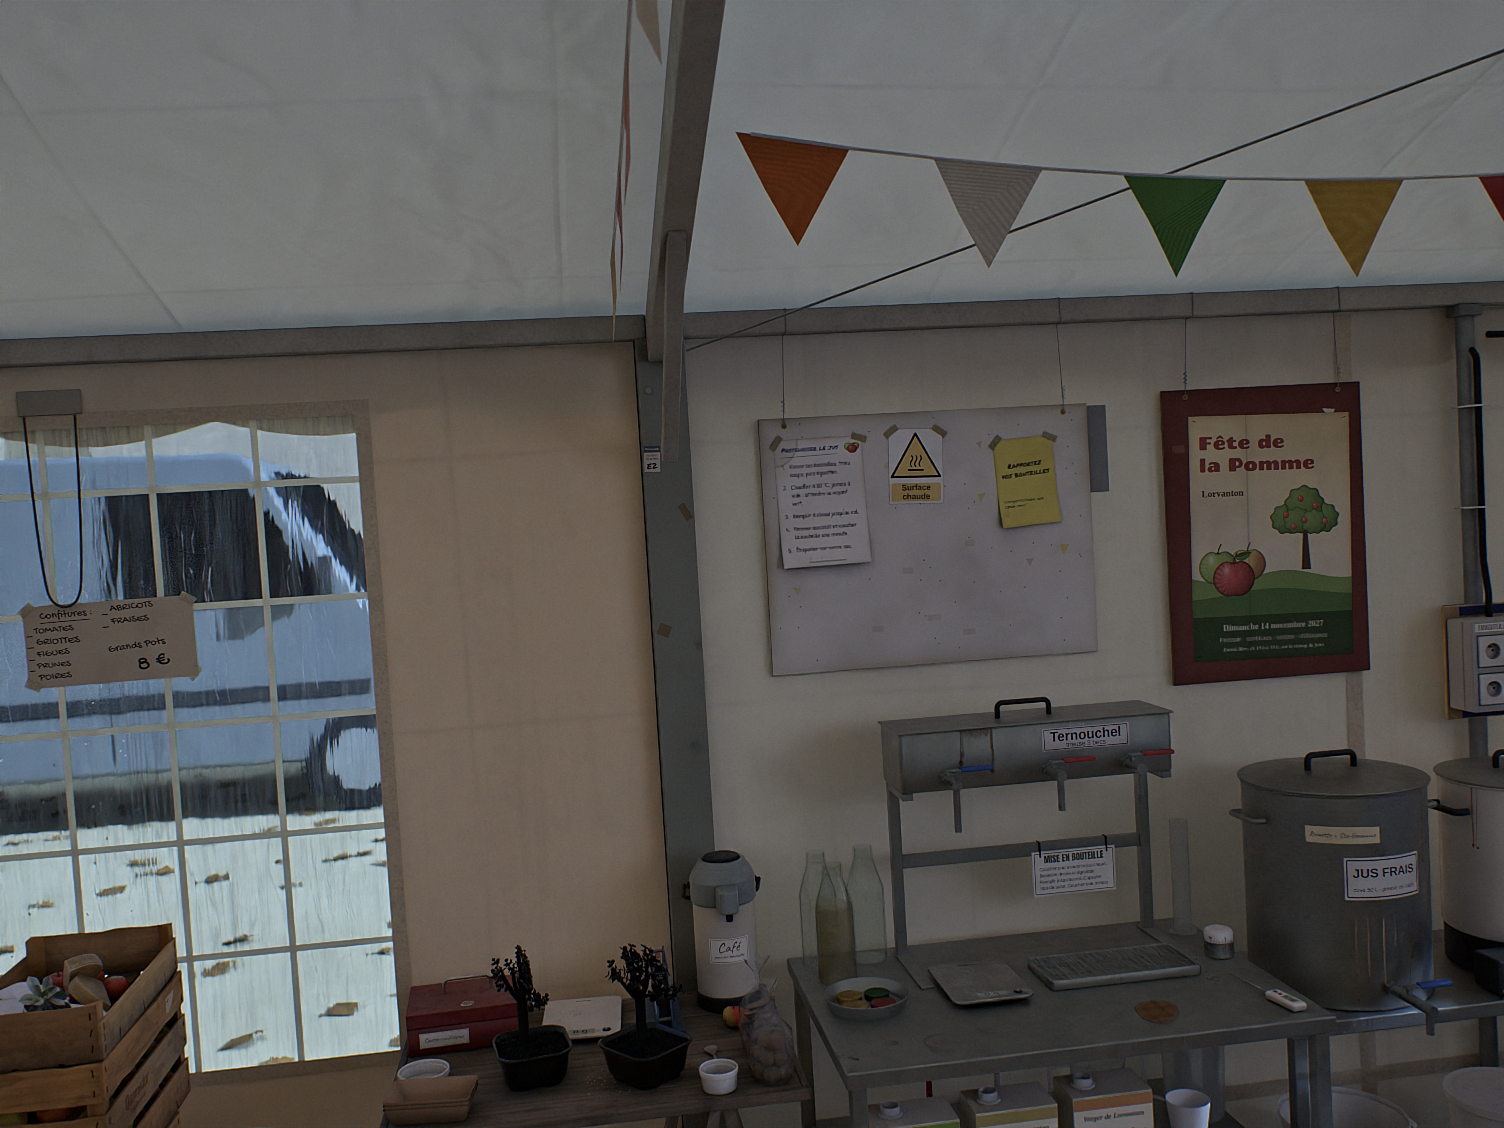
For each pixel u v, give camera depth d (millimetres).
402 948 2995
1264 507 3225
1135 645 3217
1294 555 3241
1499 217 2918
